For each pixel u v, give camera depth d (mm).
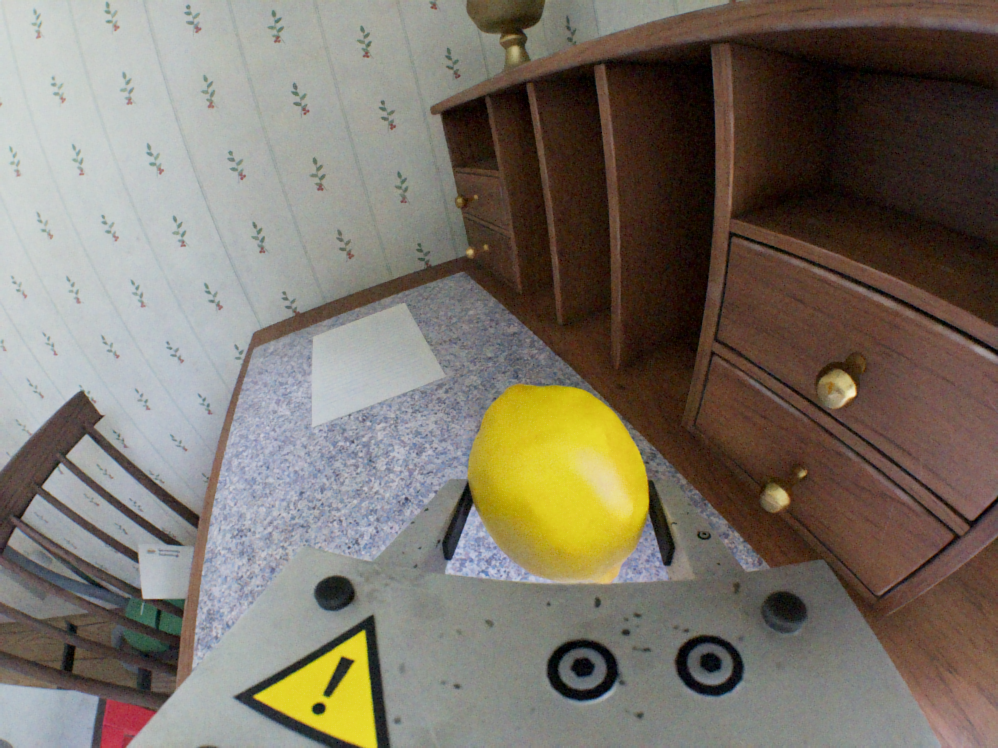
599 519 85
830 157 173
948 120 85
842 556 125
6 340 414
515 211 436
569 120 302
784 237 133
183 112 415
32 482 276
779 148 151
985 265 72
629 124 219
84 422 377
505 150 395
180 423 650
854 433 118
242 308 602
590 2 342
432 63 513
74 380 514
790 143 153
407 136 564
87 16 266
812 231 131
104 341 516
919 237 106
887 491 100
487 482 97
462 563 211
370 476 286
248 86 436
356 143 543
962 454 64
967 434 62
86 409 382
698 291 325
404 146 571
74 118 335
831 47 88
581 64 199
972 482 59
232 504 279
